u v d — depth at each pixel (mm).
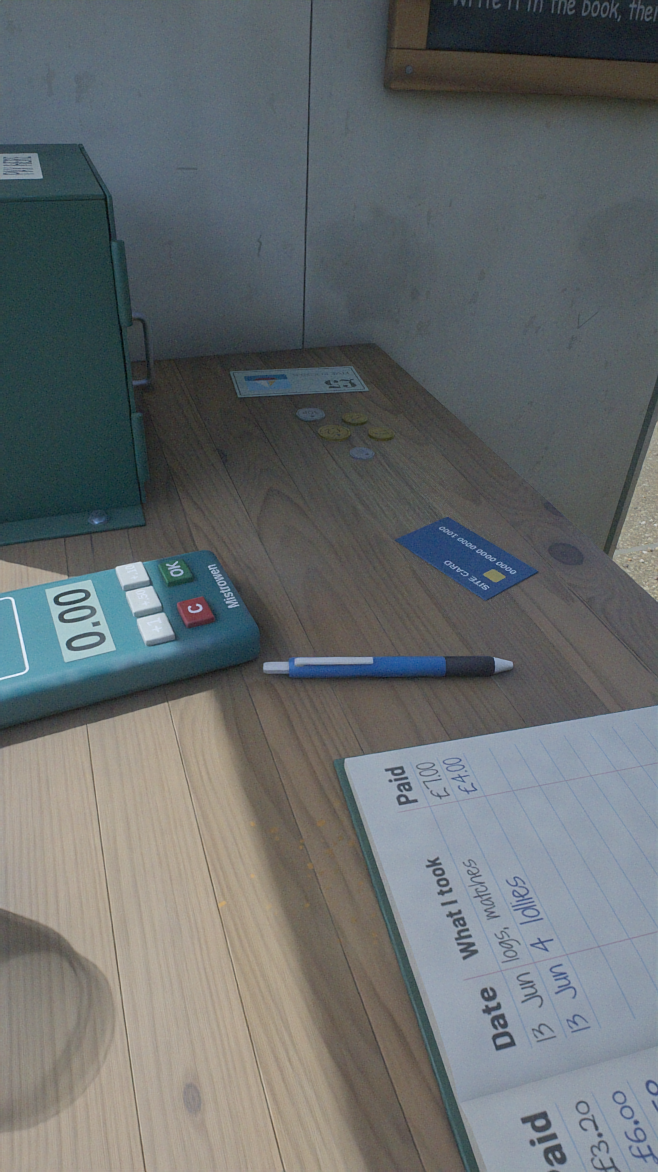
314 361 806
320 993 284
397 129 738
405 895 305
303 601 475
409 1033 273
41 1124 245
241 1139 245
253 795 355
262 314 804
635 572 2099
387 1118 251
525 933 293
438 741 387
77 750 372
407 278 833
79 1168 236
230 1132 246
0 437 490
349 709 402
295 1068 262
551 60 724
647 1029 269
